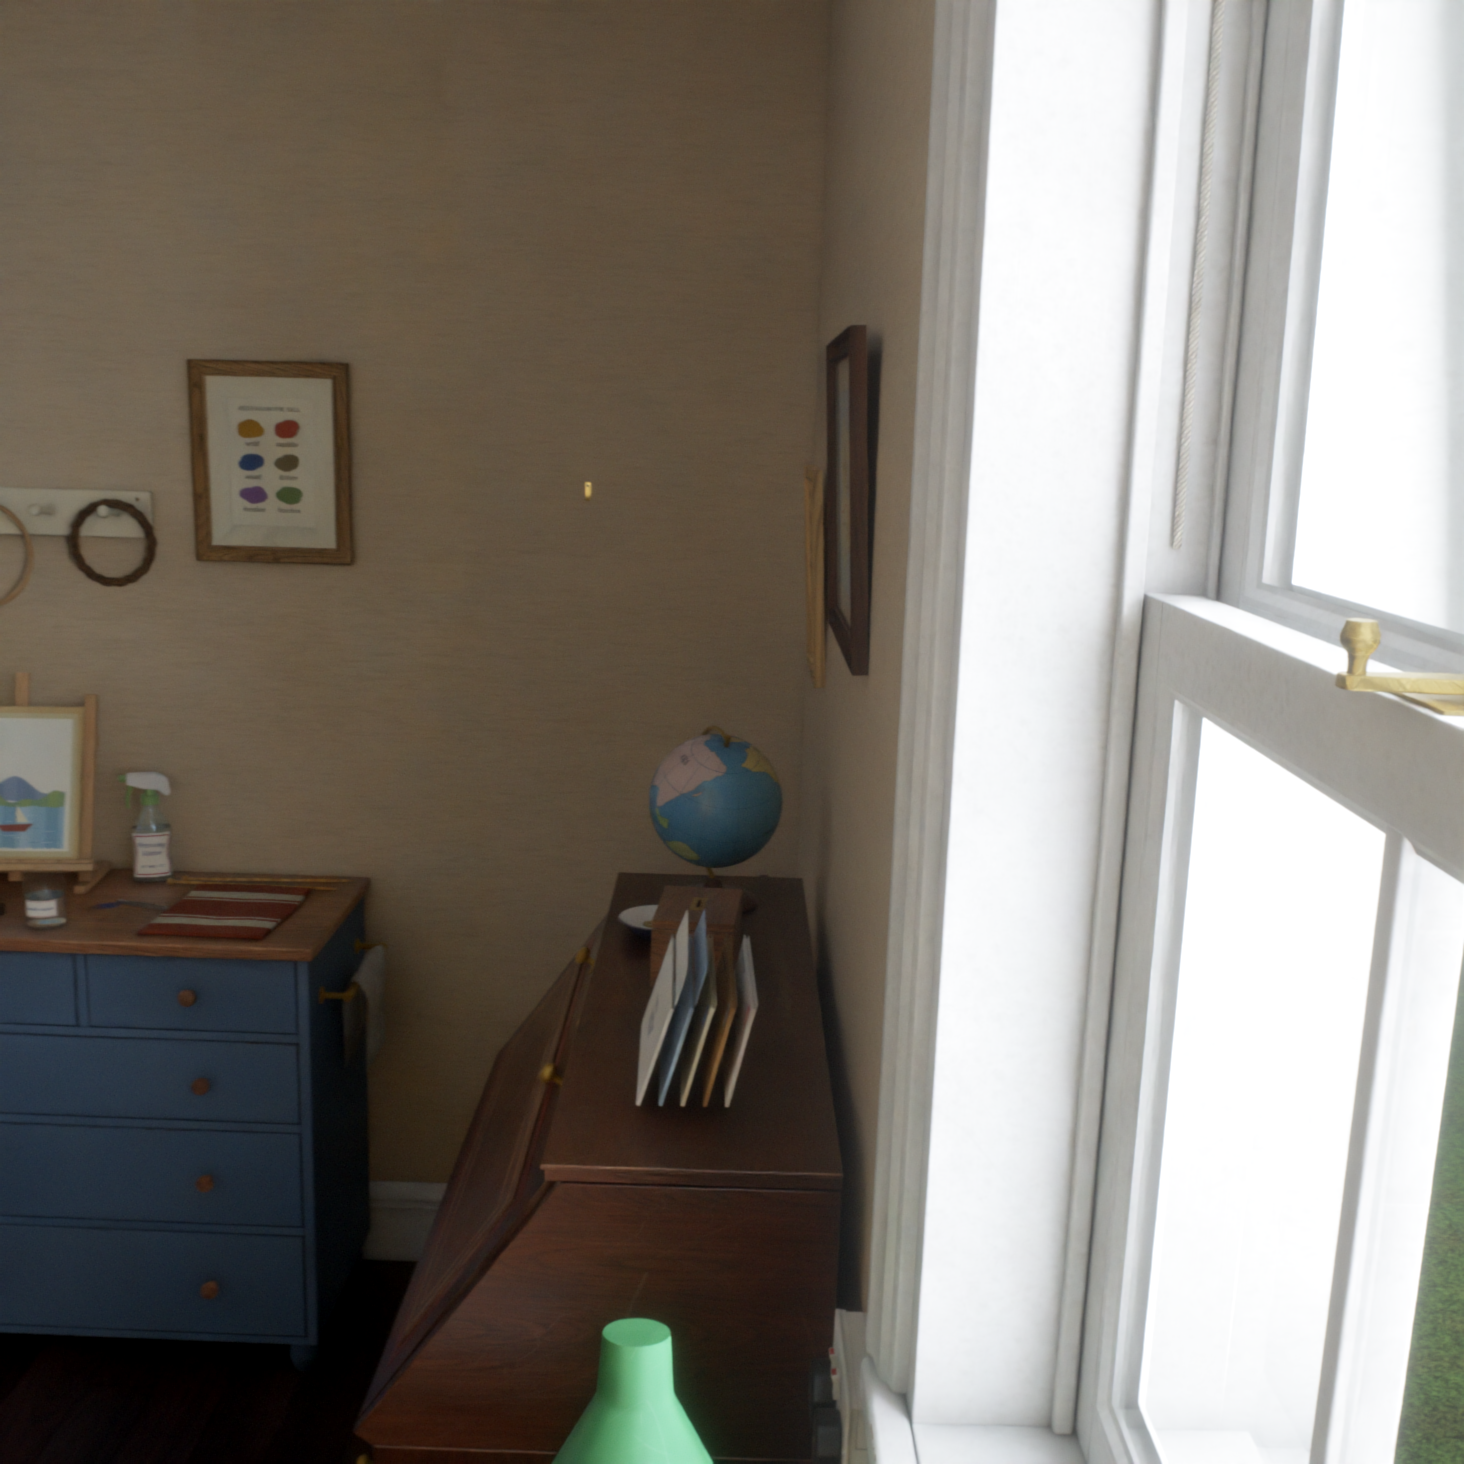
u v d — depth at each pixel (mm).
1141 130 957
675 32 2910
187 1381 2917
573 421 3048
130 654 3139
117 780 3189
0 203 2972
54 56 2921
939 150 1031
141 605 3120
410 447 3059
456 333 3017
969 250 1005
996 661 1020
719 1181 1488
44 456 3064
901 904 1124
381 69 2924
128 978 2786
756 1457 1555
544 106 2936
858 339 1628
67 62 2923
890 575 1485
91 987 2790
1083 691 1024
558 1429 1549
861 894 1691
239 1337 2924
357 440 3056
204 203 2972
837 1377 1313
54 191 2968
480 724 3164
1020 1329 1113
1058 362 984
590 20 2906
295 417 3030
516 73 2925
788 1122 1588
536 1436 1551
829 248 2734
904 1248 1139
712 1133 1558
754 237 2981
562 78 2926
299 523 3079
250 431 3037
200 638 3132
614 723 3162
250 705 3158
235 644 3134
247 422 3033
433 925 3245
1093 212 966
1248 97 945
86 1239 2885
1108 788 1025
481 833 3207
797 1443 1551
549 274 2995
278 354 3025
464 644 3133
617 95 2932
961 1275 1104
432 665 3141
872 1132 1486
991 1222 1097
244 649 3136
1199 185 963
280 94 2933
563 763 3179
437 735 3168
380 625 3126
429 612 3121
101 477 3072
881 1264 1177
